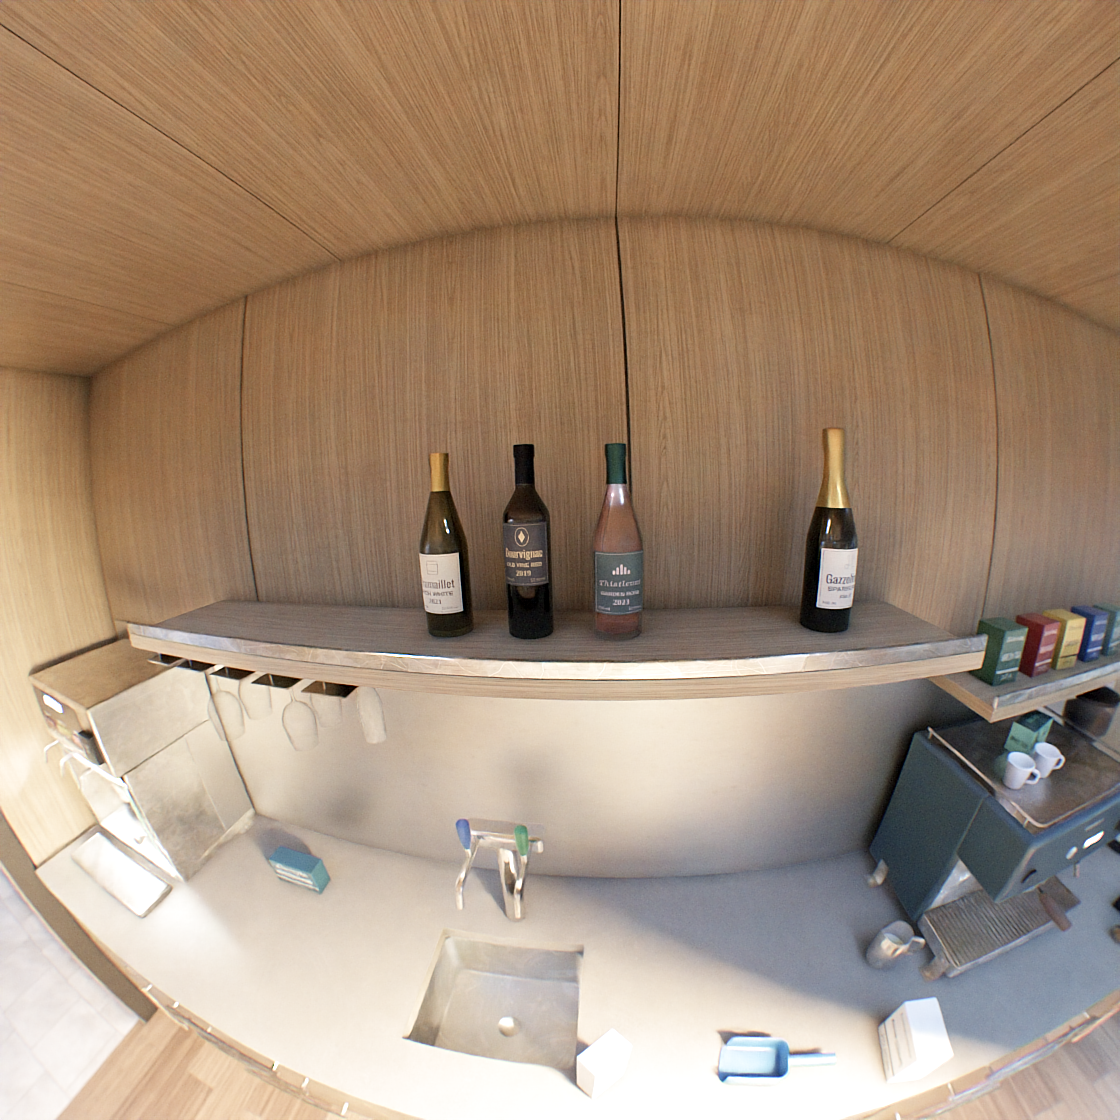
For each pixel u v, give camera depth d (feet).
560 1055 1.783
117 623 3.244
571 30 0.796
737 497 2.380
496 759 2.847
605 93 1.132
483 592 2.661
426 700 2.821
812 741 2.561
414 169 1.568
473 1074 1.301
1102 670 1.442
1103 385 1.692
